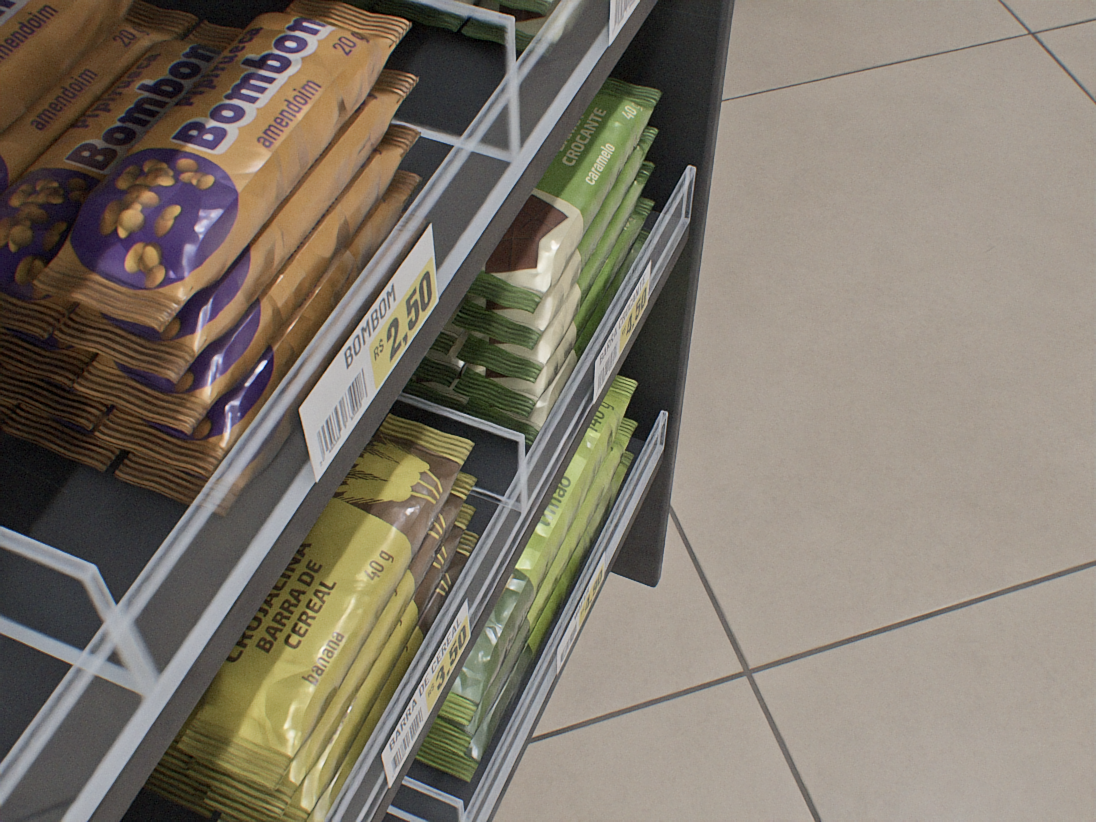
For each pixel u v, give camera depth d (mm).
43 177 265
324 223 280
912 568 988
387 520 397
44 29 274
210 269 239
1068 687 926
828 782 882
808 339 1132
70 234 242
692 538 1004
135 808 418
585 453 610
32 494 288
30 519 283
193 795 392
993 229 1219
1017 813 869
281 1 404
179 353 245
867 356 1120
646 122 502
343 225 286
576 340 510
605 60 391
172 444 269
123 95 282
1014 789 879
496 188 350
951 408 1085
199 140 249
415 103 373
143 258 236
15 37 270
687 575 983
